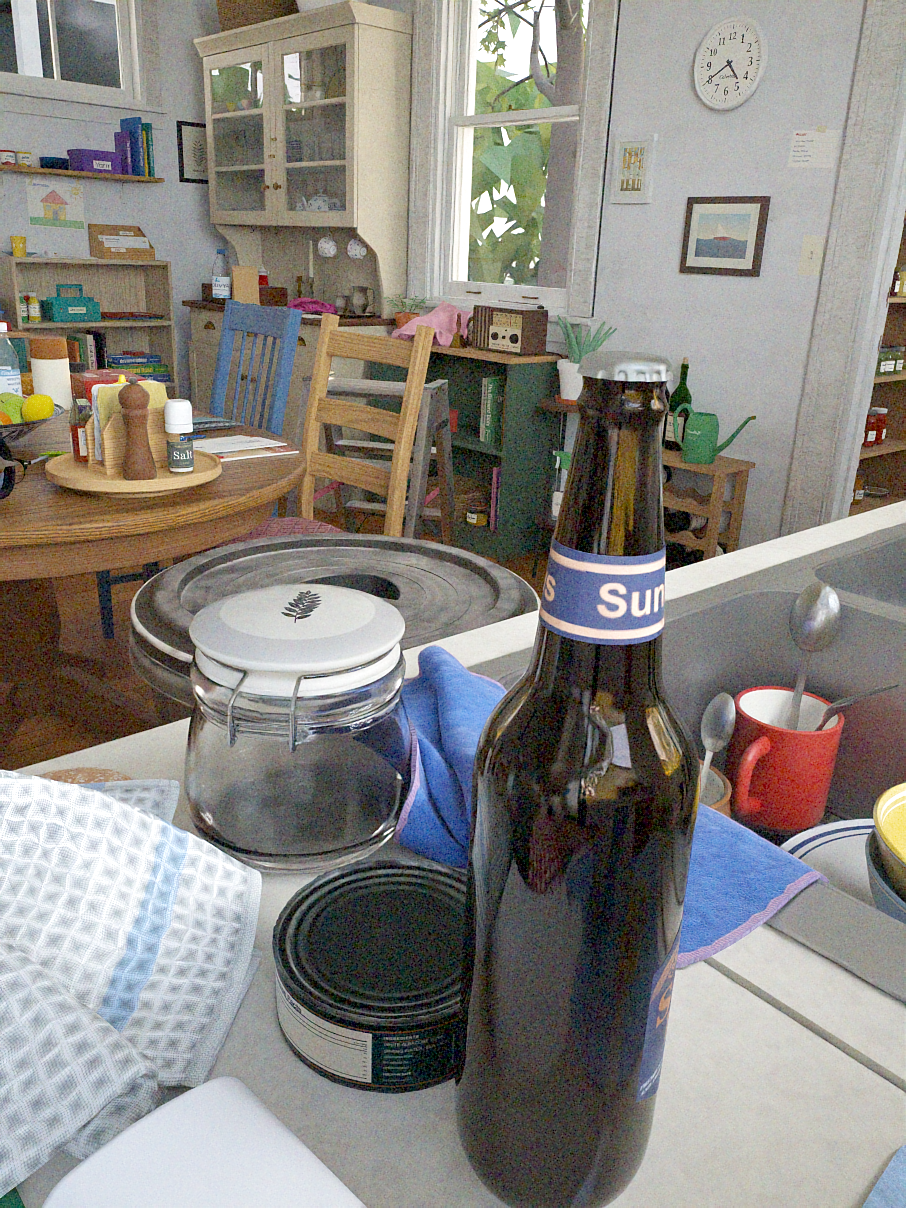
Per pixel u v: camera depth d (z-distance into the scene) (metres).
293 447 2.106
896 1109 0.317
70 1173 0.239
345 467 2.488
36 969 0.320
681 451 3.365
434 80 3.985
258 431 2.265
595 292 3.591
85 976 0.339
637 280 3.446
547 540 4.004
